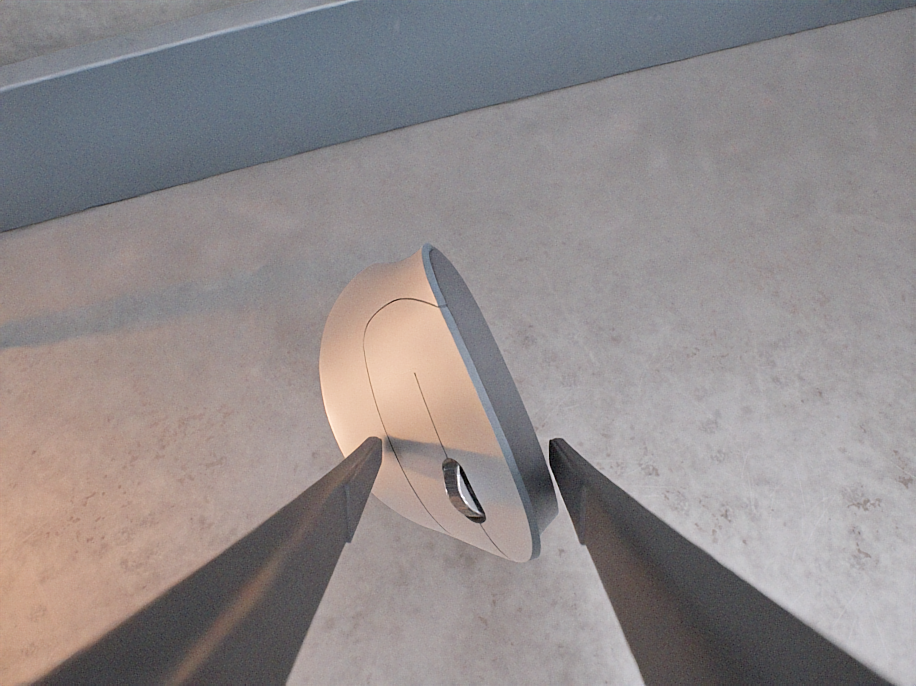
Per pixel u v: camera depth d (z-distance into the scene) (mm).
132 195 286
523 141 283
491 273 247
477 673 175
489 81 281
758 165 263
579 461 120
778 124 274
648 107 287
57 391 237
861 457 196
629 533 80
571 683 172
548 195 265
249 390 230
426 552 194
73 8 222
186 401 230
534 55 273
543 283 242
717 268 238
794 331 221
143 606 58
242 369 235
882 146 262
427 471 137
